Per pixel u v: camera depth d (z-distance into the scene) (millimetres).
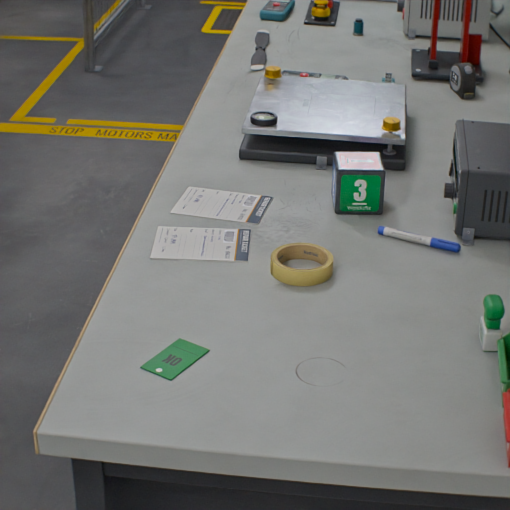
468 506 1321
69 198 3911
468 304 1586
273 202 1869
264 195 1893
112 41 5521
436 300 1595
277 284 1627
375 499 1332
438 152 2074
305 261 1690
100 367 1429
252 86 2370
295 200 1878
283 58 2542
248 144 2031
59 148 4306
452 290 1621
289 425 1329
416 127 2183
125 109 4684
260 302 1582
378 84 2215
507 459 1271
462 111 2269
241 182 1937
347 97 2144
